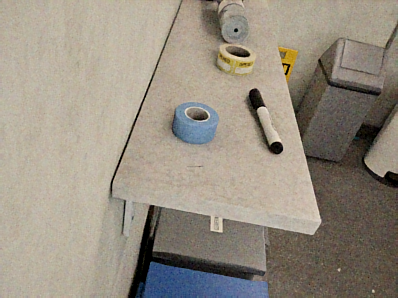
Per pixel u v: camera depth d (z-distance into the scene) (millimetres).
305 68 2773
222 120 463
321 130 2523
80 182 231
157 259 1148
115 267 544
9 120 120
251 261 1118
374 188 2544
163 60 563
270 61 641
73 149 201
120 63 283
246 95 527
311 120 2490
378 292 1870
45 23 133
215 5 832
